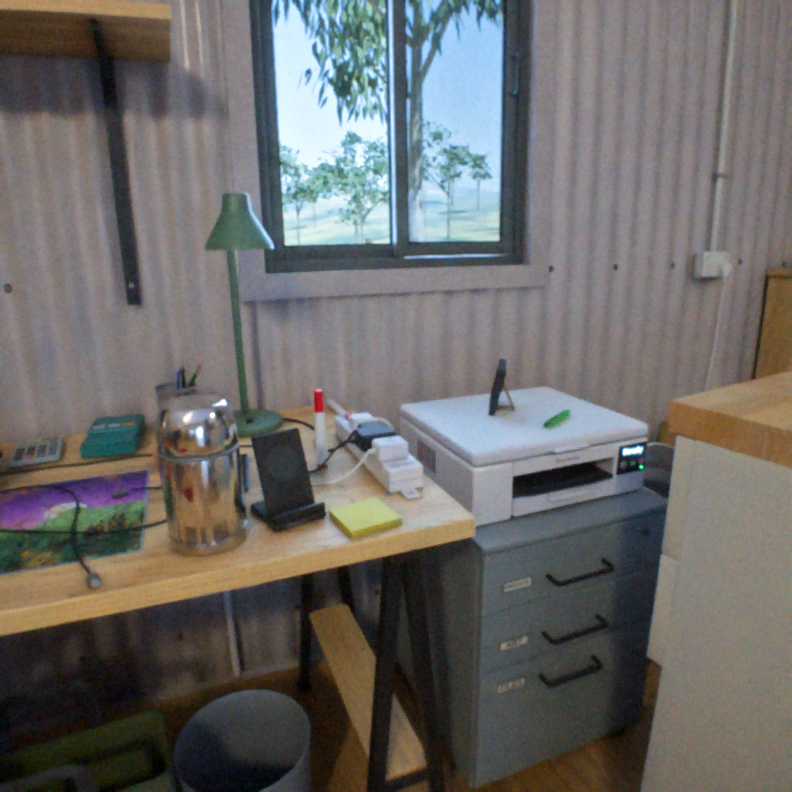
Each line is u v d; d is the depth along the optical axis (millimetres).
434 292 1425
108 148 1098
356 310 1355
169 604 1372
